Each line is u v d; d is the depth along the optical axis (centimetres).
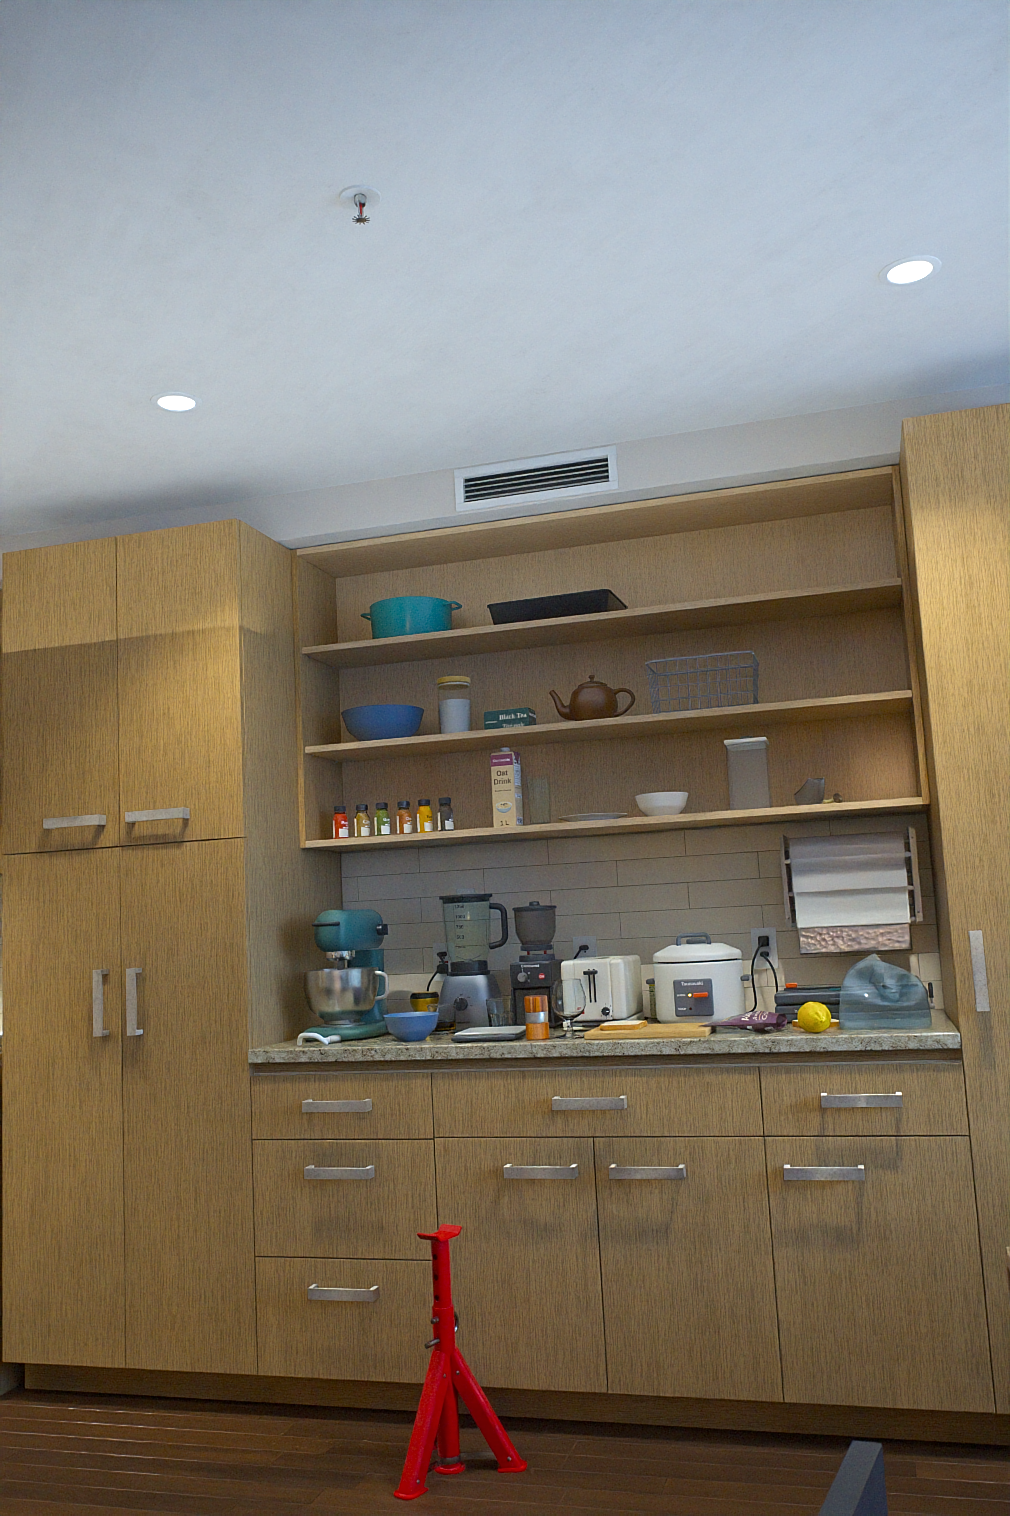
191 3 176.8
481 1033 323.8
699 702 372.6
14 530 397.0
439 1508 266.4
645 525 370.8
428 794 392.9
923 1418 287.1
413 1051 318.3
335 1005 343.0
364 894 396.2
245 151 210.8
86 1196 340.8
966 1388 276.7
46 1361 338.8
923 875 351.0
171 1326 329.9
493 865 385.6
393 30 184.1
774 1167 292.8
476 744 376.6
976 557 295.0
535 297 265.3
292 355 286.3
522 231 239.7
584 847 378.4
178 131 204.7
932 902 349.6
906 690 330.4
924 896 350.5
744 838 365.6
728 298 270.1
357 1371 314.9
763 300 271.8
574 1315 301.7
